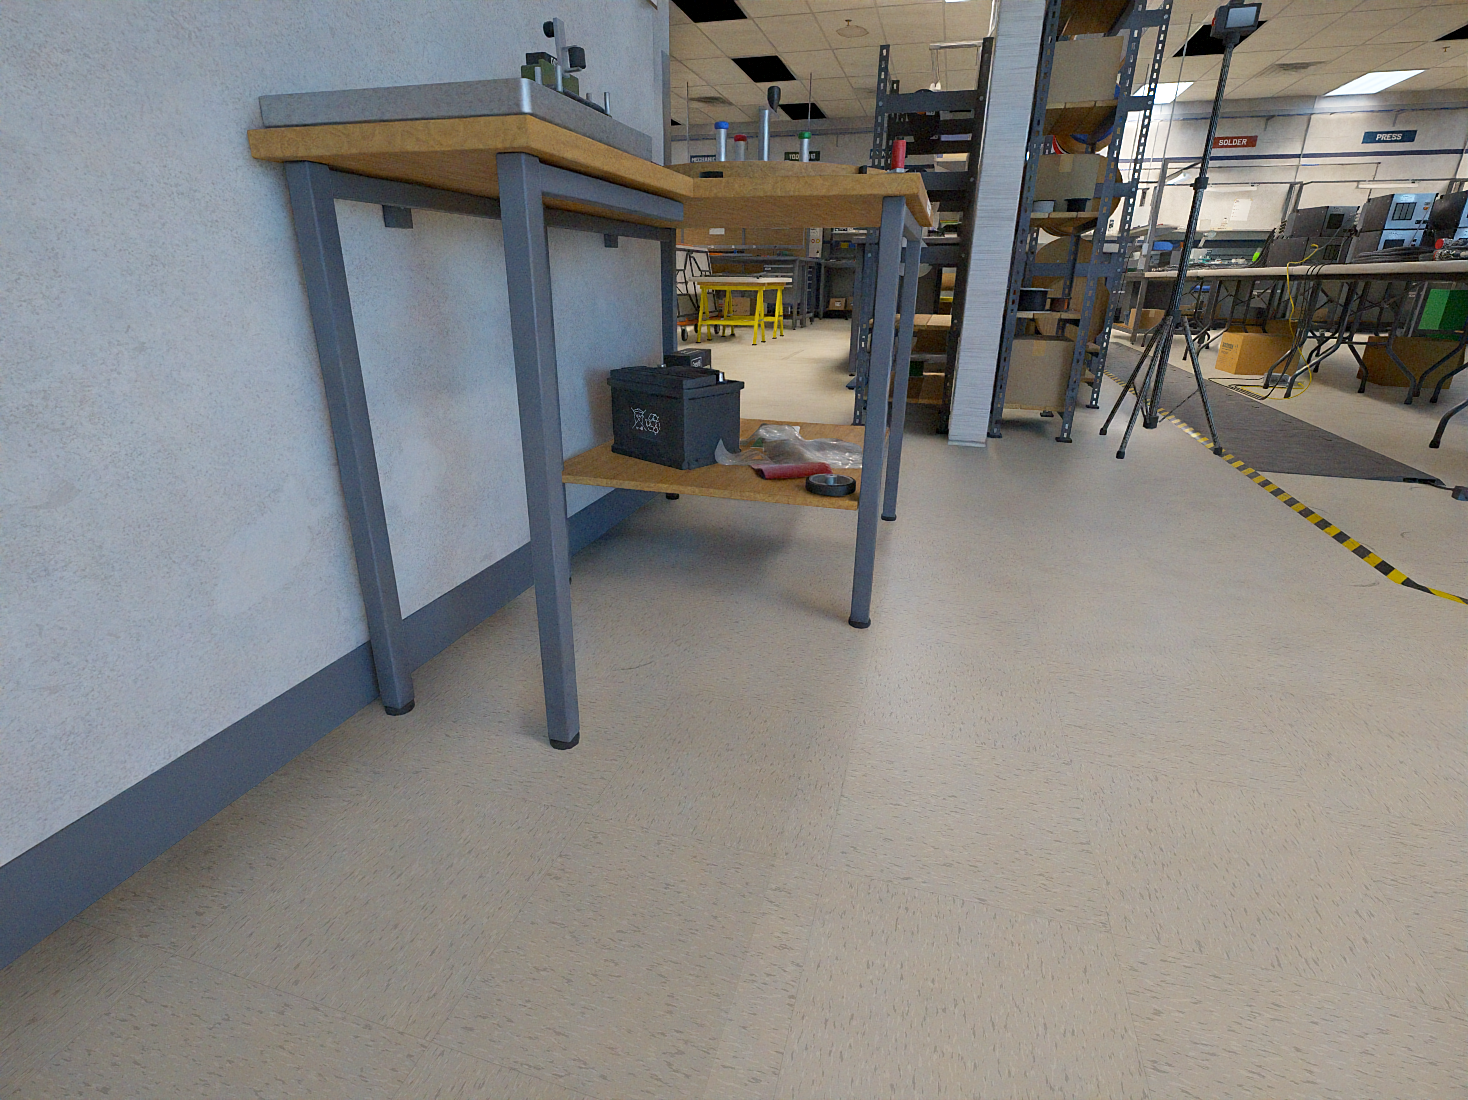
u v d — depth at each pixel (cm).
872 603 152.4
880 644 135.4
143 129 75.0
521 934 75.0
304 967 71.2
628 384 158.2
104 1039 64.3
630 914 77.5
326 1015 66.6
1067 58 267.7
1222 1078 62.2
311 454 99.6
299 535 99.1
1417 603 155.4
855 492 138.8
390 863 83.8
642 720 111.4
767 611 148.2
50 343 69.2
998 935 75.5
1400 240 387.4
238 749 93.2
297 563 99.3
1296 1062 63.5
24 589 69.4
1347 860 85.9
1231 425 344.2
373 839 87.3
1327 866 85.0
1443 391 466.4
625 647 133.2
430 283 118.6
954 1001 68.6
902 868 84.0
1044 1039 65.2
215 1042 64.1
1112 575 168.4
